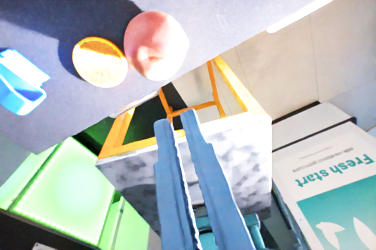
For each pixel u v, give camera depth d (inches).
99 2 9.02
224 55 47.41
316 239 34.04
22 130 12.78
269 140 15.39
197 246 3.19
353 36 47.98
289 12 10.16
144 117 55.94
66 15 9.19
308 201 39.06
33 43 9.76
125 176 16.17
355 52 50.65
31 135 13.09
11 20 9.08
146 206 19.25
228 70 23.46
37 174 41.39
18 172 47.75
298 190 41.56
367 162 39.09
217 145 15.11
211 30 10.28
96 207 51.27
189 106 55.30
